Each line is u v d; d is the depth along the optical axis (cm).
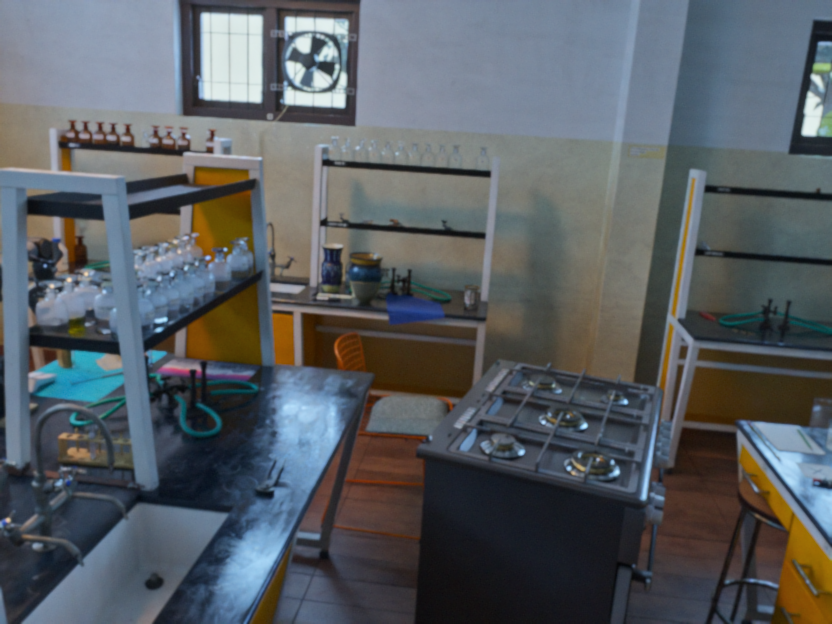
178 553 178.4
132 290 166.9
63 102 442.7
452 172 381.6
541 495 187.2
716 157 404.9
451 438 205.5
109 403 228.7
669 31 369.3
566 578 189.8
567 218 423.4
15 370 174.1
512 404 240.4
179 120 436.8
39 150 452.4
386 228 392.0
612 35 395.7
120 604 166.3
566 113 408.8
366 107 421.4
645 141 384.1
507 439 205.4
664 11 367.2
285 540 161.3
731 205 410.4
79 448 195.9
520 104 410.6
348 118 434.1
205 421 219.9
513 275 435.7
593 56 399.5
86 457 191.1
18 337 171.8
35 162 454.7
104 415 212.3
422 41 408.5
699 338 347.9
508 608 198.4
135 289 168.2
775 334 360.3
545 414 229.0
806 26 383.1
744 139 400.8
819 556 184.0
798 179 402.6
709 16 387.5
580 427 222.1
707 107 399.0
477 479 193.1
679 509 345.0
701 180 366.3
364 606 262.8
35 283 233.8
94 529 160.9
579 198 419.7
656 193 390.0
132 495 175.8
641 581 186.0
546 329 441.7
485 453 203.2
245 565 151.4
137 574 176.8
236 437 210.4
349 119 434.2
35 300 238.7
